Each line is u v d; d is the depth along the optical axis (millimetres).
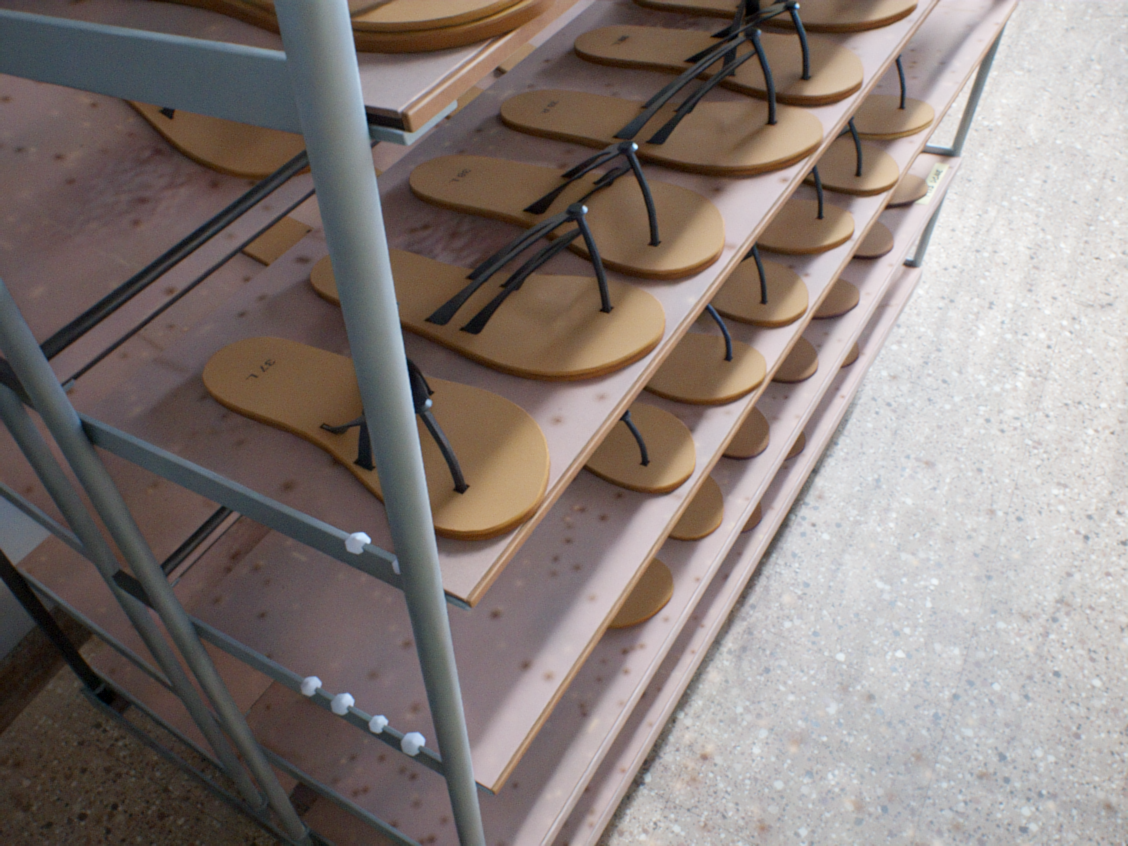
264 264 985
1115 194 2188
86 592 1014
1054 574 1556
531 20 299
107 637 978
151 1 360
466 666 696
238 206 655
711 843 1293
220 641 738
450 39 288
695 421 834
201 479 528
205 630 741
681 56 799
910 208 1406
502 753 645
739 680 1441
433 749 654
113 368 893
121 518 627
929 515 1630
